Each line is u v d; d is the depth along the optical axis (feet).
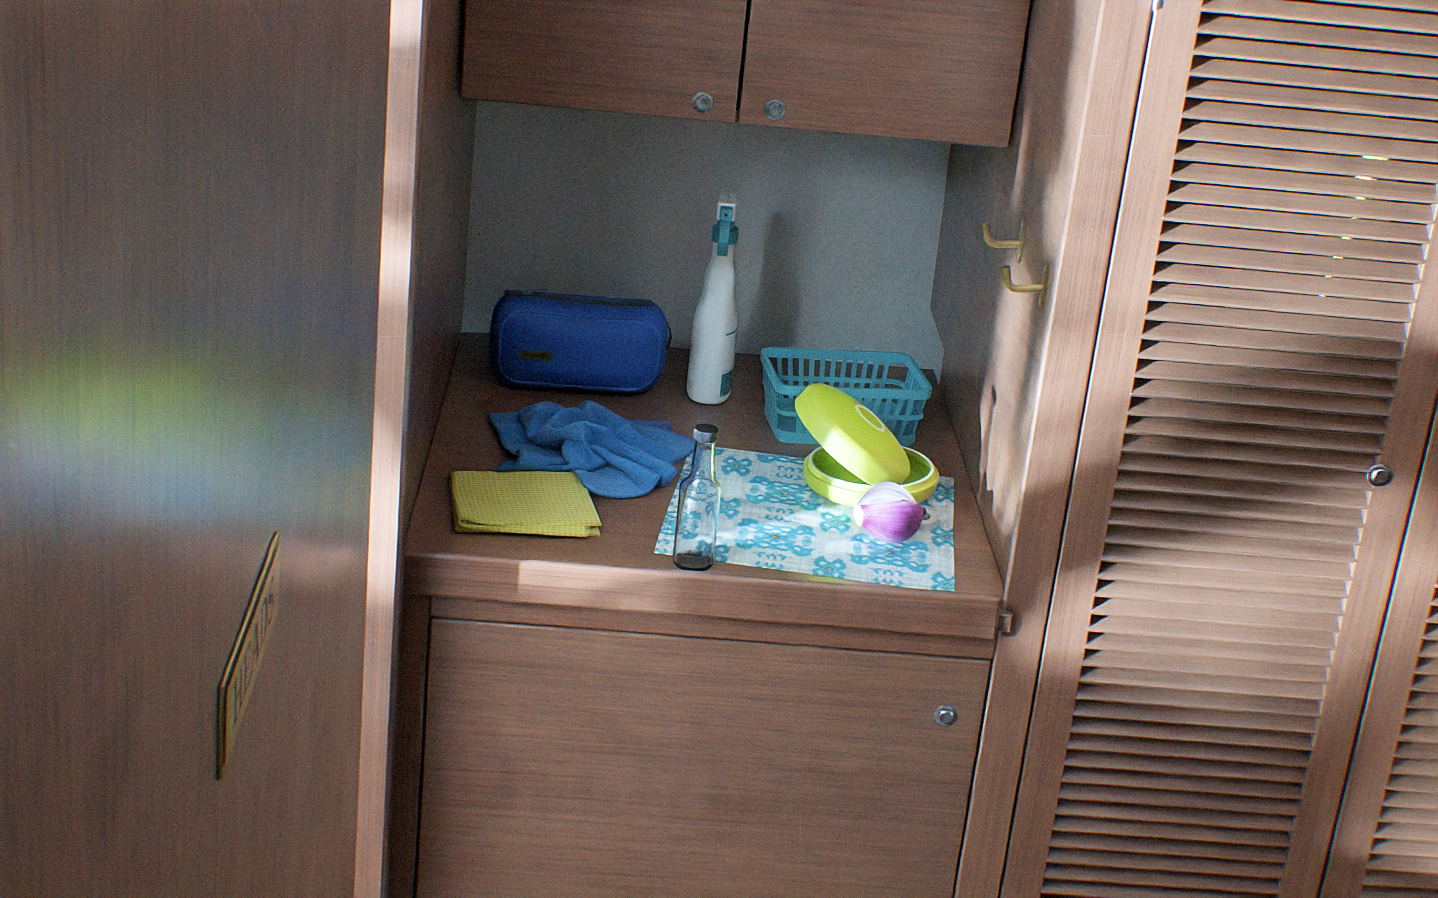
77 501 1.477
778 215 9.786
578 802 7.771
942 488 8.492
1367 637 7.607
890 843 7.873
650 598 7.411
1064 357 7.180
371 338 3.554
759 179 9.719
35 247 1.310
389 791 7.362
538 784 7.738
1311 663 7.637
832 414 8.118
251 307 2.205
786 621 7.460
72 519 1.466
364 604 3.812
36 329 1.328
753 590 7.410
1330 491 7.430
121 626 1.663
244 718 2.389
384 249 6.615
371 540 6.982
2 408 1.262
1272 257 7.097
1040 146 7.739
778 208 9.775
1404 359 7.215
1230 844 7.958
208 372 1.973
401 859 7.842
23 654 1.358
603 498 8.080
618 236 9.655
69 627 1.483
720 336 8.963
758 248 9.817
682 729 7.669
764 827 7.832
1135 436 7.337
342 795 3.670
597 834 7.823
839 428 8.075
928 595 7.438
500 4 8.039
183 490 1.890
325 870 3.470
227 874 2.350
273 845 2.747
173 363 1.795
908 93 8.209
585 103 8.188
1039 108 7.818
